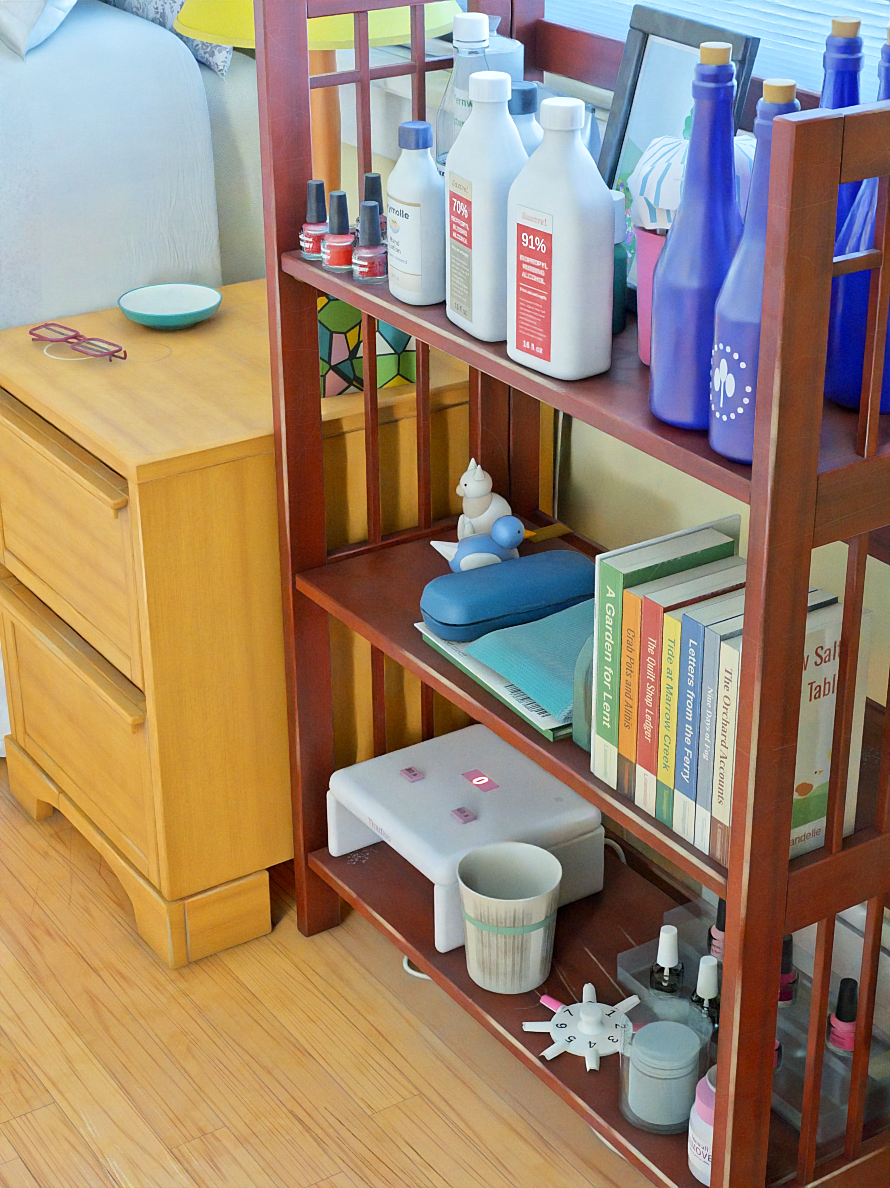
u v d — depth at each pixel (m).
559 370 1.532
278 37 1.759
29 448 2.045
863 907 1.949
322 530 1.972
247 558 1.979
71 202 2.203
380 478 2.032
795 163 1.251
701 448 1.417
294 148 1.806
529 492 2.097
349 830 2.088
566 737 1.687
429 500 2.036
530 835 1.956
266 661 2.036
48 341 2.159
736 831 1.465
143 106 2.240
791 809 1.471
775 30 1.792
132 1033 2.014
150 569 1.923
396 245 1.687
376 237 1.737
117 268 2.254
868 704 1.744
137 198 2.239
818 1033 1.595
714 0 1.860
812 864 1.512
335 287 1.765
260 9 1.747
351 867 2.079
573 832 1.982
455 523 2.061
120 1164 1.848
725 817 1.501
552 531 2.047
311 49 1.929
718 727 1.481
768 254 1.286
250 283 2.329
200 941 2.111
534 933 1.862
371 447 1.974
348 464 2.004
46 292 2.231
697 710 1.497
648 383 1.531
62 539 2.084
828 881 1.528
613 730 1.596
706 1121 1.643
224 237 2.400
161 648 1.962
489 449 2.048
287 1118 1.901
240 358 2.107
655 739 1.551
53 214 2.199
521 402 2.049
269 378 2.054
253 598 2.000
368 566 1.981
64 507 2.057
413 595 1.924
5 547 2.238
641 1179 1.825
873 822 1.569
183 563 1.941
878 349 1.357
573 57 1.862
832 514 1.386
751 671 1.405
